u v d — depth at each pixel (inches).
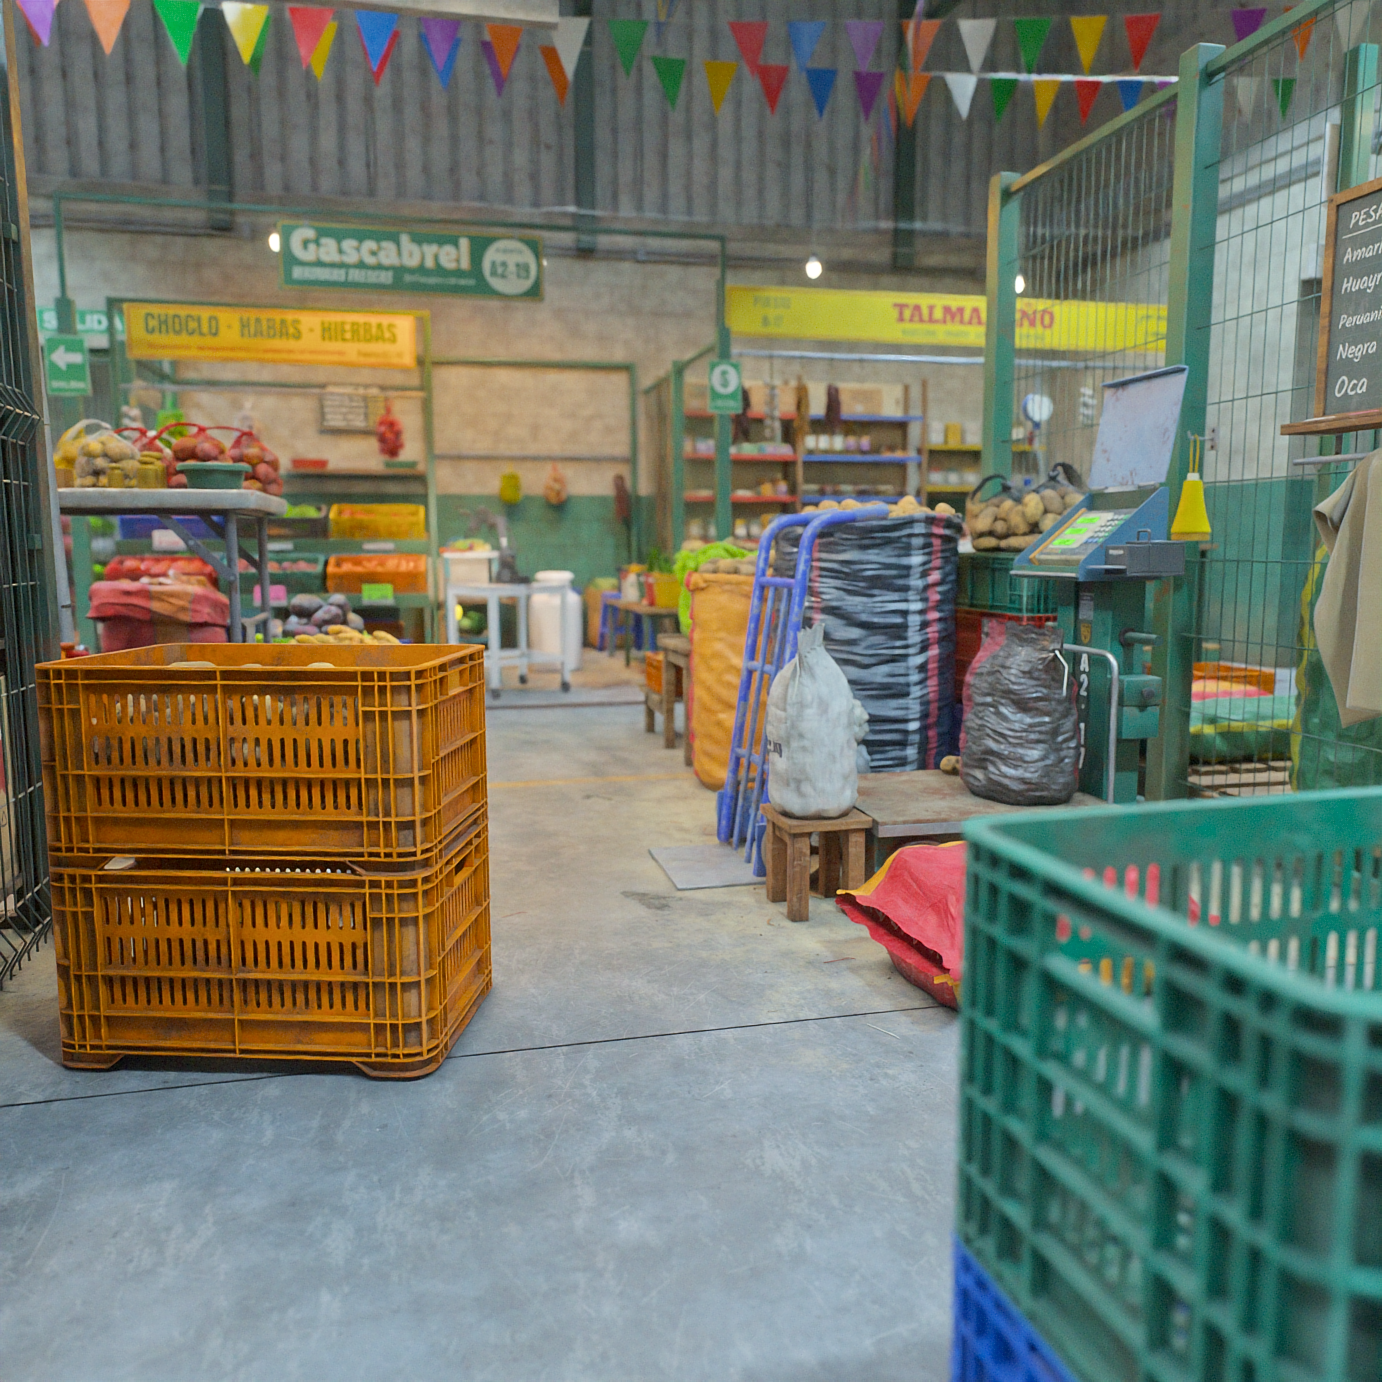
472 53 335.04
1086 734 108.66
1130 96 252.82
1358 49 164.22
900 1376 43.88
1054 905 26.97
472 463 344.56
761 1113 63.97
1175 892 34.19
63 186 310.62
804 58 203.70
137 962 68.67
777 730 95.58
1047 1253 27.72
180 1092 66.81
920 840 97.12
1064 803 101.76
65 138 313.56
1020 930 29.31
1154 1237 23.97
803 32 203.80
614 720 207.03
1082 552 104.13
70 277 314.16
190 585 146.96
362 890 66.45
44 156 314.10
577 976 84.30
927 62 368.26
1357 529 94.32
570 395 348.99
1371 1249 19.96
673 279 352.20
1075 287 369.11
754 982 83.03
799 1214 54.38
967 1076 31.39
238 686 66.10
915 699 122.26
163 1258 51.34
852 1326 46.65
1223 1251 22.48
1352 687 93.17
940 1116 63.61
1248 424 294.34
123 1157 59.79
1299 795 35.07
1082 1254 27.19
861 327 282.75
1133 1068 25.04
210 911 67.91
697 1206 55.05
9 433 90.38
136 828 67.65
